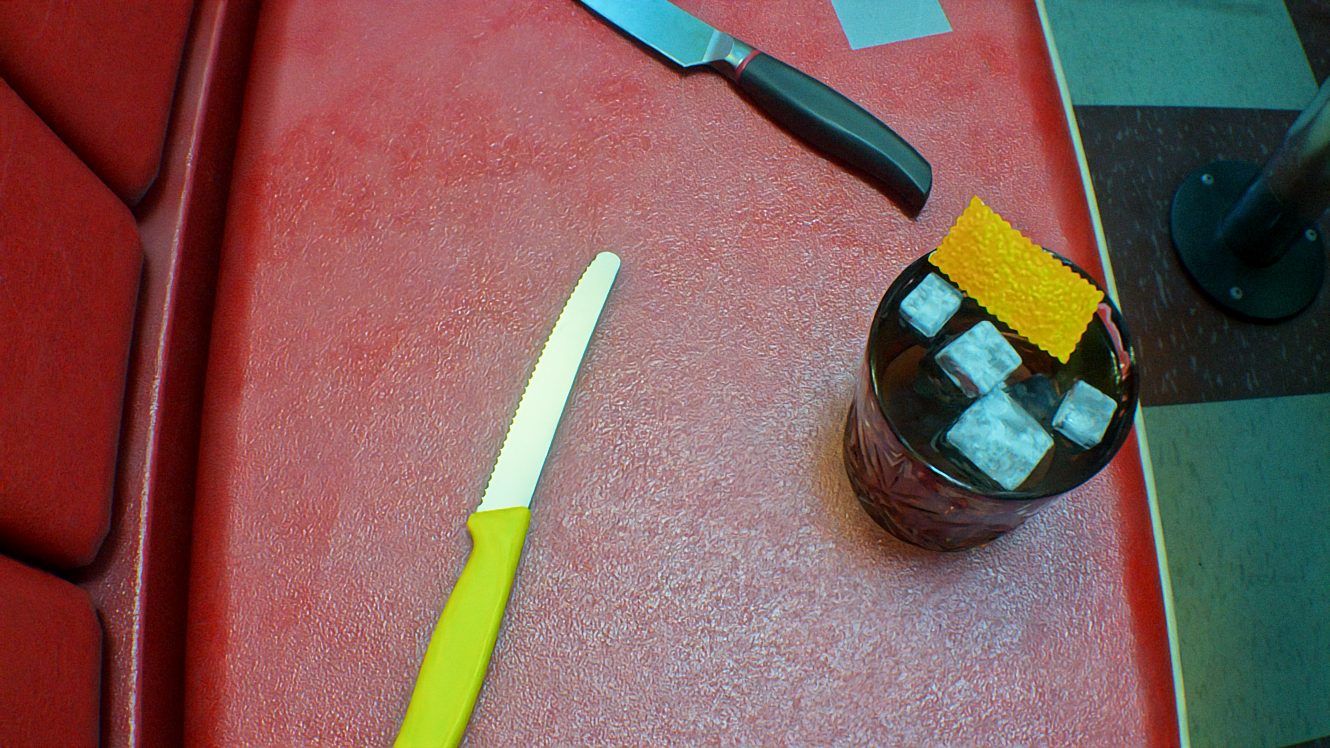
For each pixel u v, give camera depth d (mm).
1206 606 832
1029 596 384
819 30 479
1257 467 875
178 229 437
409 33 483
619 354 423
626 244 440
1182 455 881
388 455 409
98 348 368
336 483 405
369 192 452
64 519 340
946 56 474
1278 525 855
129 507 392
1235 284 929
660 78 471
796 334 424
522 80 472
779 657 379
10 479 310
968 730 367
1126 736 363
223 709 373
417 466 407
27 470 318
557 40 480
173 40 434
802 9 484
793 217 444
